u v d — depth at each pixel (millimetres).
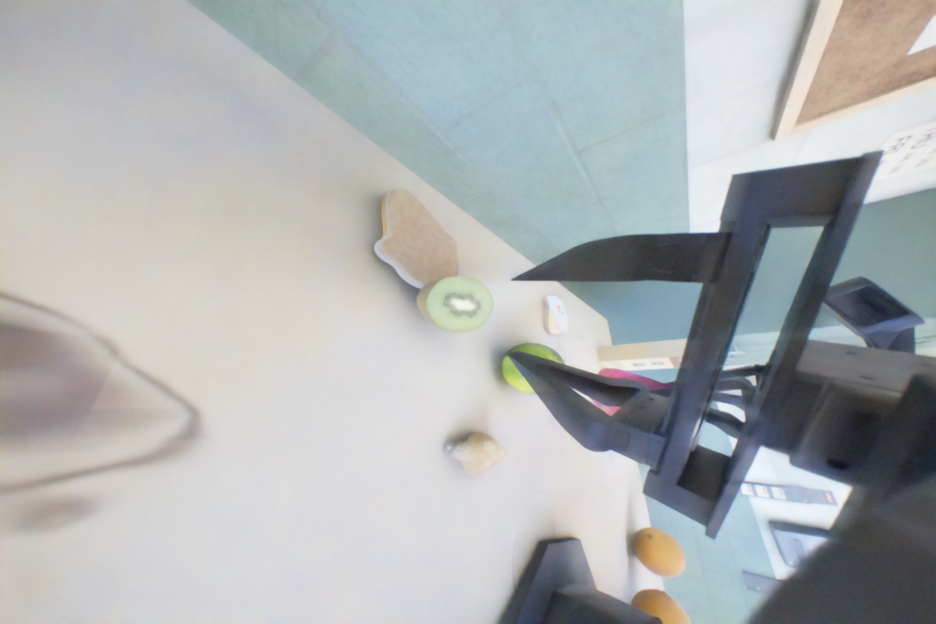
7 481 76
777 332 849
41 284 87
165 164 118
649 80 482
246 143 146
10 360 80
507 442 265
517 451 275
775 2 387
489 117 541
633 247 90
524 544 247
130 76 116
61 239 92
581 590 260
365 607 136
